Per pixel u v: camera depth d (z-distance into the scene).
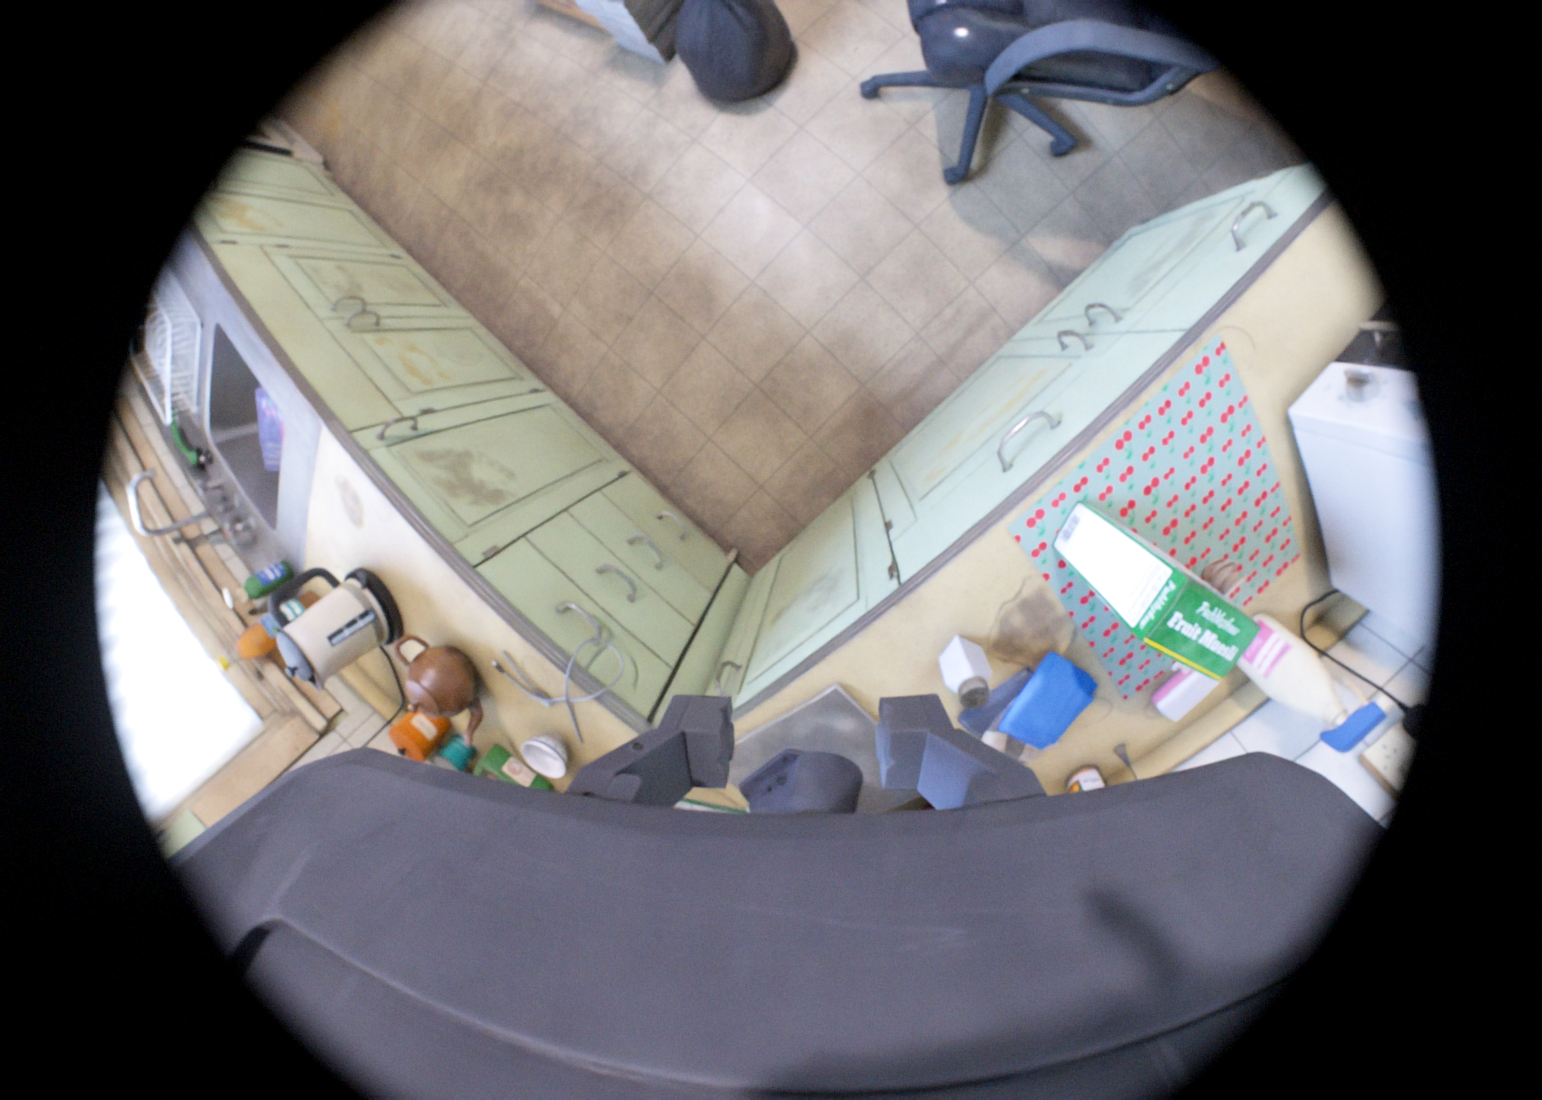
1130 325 0.530
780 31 0.740
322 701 0.753
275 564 0.751
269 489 0.784
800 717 0.654
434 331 1.033
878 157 0.975
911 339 1.195
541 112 0.991
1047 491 0.471
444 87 0.937
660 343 1.308
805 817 0.059
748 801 0.752
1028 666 0.572
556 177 1.095
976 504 0.589
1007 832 0.051
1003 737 0.602
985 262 1.057
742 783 0.735
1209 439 0.398
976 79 0.540
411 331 0.953
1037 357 0.798
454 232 1.197
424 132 1.020
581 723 0.765
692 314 1.256
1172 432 0.407
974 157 0.925
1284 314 0.309
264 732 0.637
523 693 0.762
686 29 0.677
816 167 1.015
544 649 0.716
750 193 1.074
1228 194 0.471
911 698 0.102
